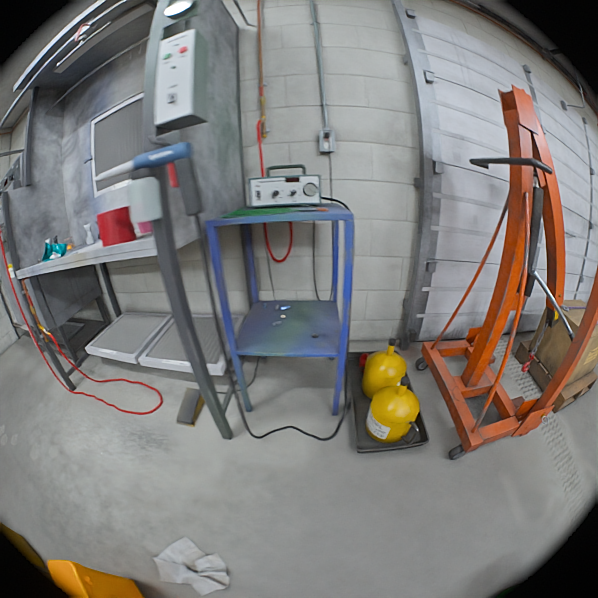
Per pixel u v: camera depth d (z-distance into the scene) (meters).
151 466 0.711
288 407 1.045
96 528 0.349
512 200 0.491
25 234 0.685
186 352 0.660
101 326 1.534
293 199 0.807
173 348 1.188
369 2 0.456
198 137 0.594
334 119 0.924
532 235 0.494
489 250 0.665
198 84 0.355
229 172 0.895
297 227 1.204
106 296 1.553
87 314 1.681
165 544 0.404
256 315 1.091
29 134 0.460
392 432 0.758
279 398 1.099
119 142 0.816
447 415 0.862
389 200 1.081
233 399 1.097
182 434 0.888
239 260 1.317
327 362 1.317
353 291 1.333
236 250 1.292
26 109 0.651
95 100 0.657
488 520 0.331
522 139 0.347
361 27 0.596
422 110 0.736
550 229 0.471
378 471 0.698
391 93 0.804
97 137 0.793
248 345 0.890
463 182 0.919
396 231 1.150
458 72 0.595
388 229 1.151
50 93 0.444
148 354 1.139
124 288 1.494
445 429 0.797
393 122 0.885
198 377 0.705
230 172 0.907
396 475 0.664
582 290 0.965
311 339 0.905
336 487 0.665
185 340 0.638
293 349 0.857
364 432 0.876
